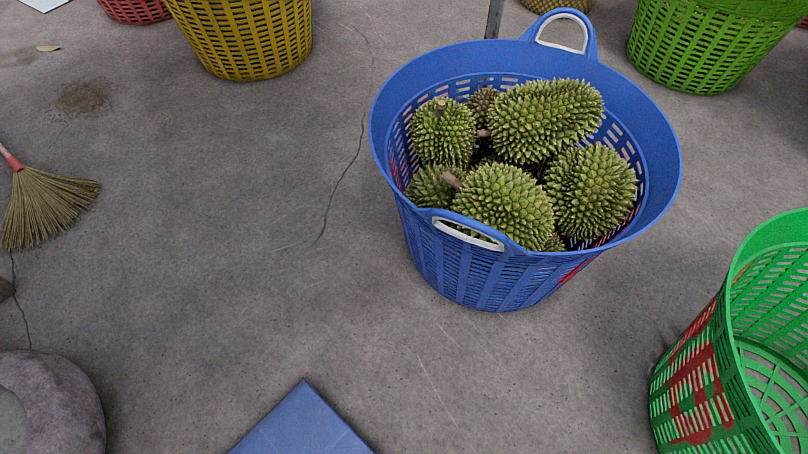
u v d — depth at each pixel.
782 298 1.001
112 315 1.180
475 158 1.282
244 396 1.058
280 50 1.756
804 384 1.069
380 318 1.184
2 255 1.293
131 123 1.655
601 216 0.919
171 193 1.444
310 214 1.394
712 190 1.467
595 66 1.099
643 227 0.791
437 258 0.998
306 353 1.124
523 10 2.180
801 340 1.145
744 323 1.095
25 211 1.362
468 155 1.185
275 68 1.859
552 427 1.019
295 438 0.949
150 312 1.187
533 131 0.966
